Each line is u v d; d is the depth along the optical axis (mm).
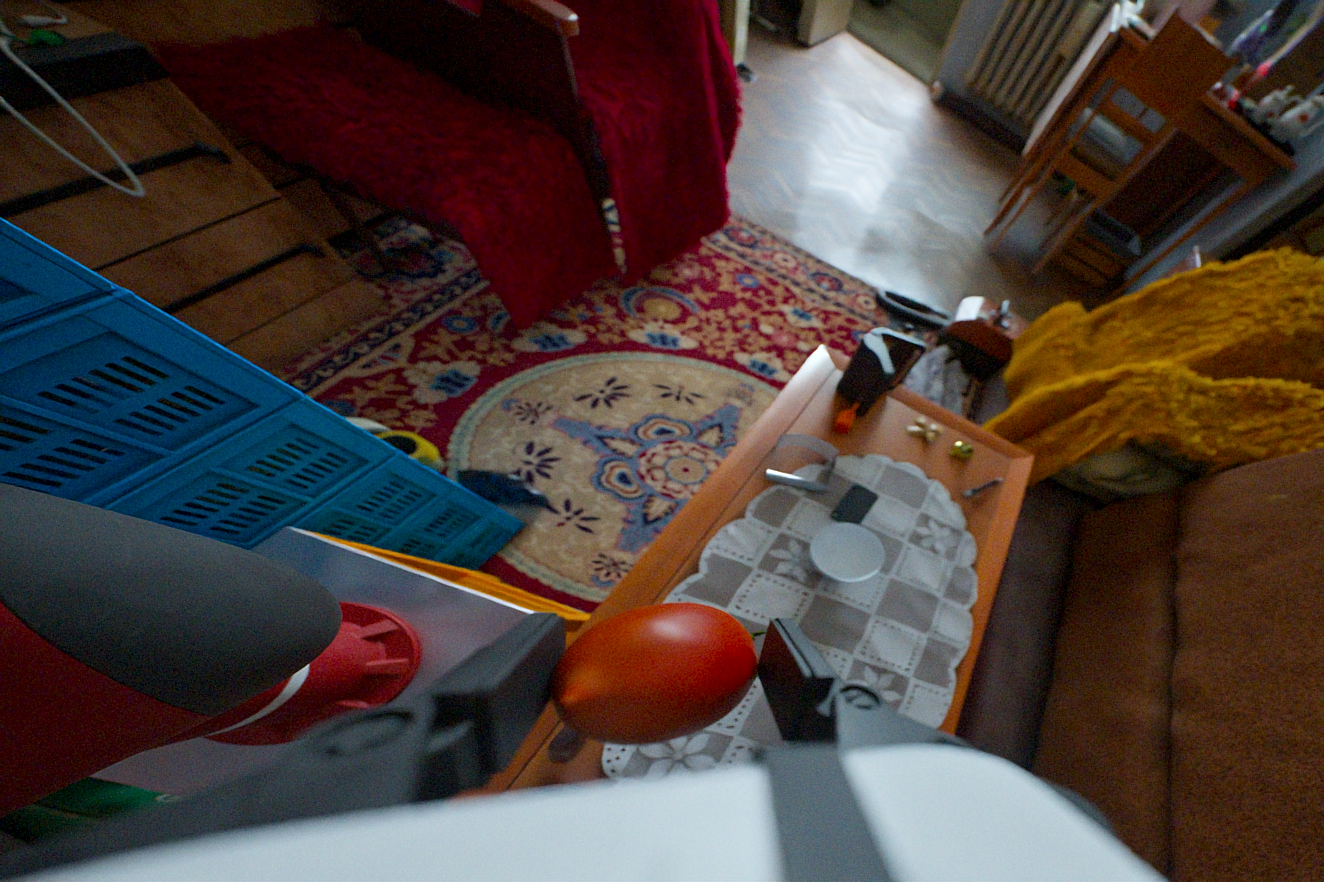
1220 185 1958
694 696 79
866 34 2473
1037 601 785
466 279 1019
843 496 525
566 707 67
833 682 76
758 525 500
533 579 834
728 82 998
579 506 916
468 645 420
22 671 102
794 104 1884
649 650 79
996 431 982
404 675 388
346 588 403
